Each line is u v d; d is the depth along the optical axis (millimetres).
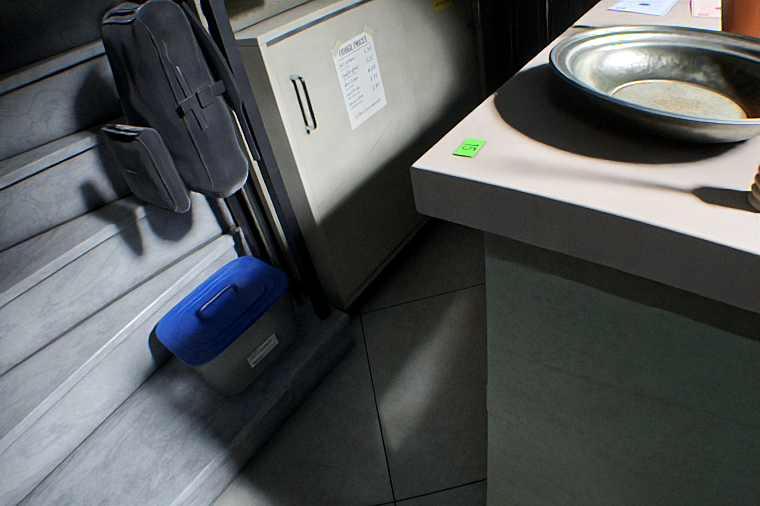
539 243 246
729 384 254
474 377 1185
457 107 1546
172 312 1107
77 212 1136
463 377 1192
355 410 1175
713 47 287
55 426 975
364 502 985
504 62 2159
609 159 239
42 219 1105
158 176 756
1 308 957
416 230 1518
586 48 307
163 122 751
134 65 696
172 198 786
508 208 244
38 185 1051
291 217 1026
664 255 201
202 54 724
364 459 1067
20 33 1004
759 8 273
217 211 1260
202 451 987
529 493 541
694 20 416
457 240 1603
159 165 742
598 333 302
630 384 312
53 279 1023
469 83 1566
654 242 201
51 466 984
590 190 221
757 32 284
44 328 1052
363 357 1300
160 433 1039
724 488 315
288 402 1165
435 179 263
